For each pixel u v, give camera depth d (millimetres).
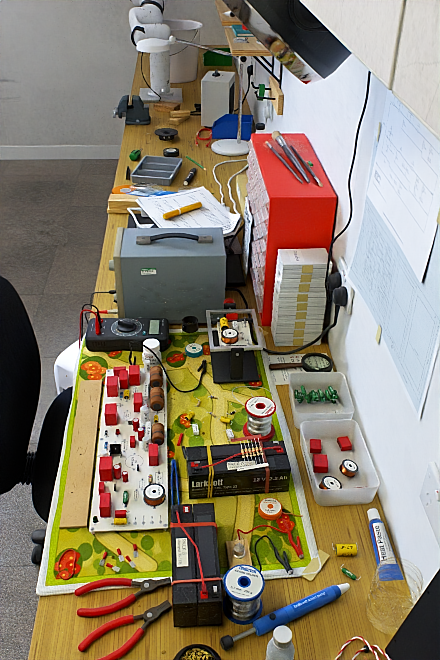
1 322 1446
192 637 947
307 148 1659
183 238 1550
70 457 1219
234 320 1466
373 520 1099
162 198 1938
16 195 4046
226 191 2272
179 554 986
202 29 4147
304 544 1077
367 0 239
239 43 2098
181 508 1058
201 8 4077
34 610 1786
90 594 1000
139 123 2844
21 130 4441
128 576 1023
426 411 934
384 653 921
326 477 1168
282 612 957
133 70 4263
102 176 4321
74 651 927
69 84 4289
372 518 1101
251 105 3022
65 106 4368
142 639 943
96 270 3306
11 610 1784
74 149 4526
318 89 1596
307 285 1440
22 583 1852
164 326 1515
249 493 1158
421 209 931
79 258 3405
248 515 1124
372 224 1169
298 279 1429
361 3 247
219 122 2774
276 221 1436
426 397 933
